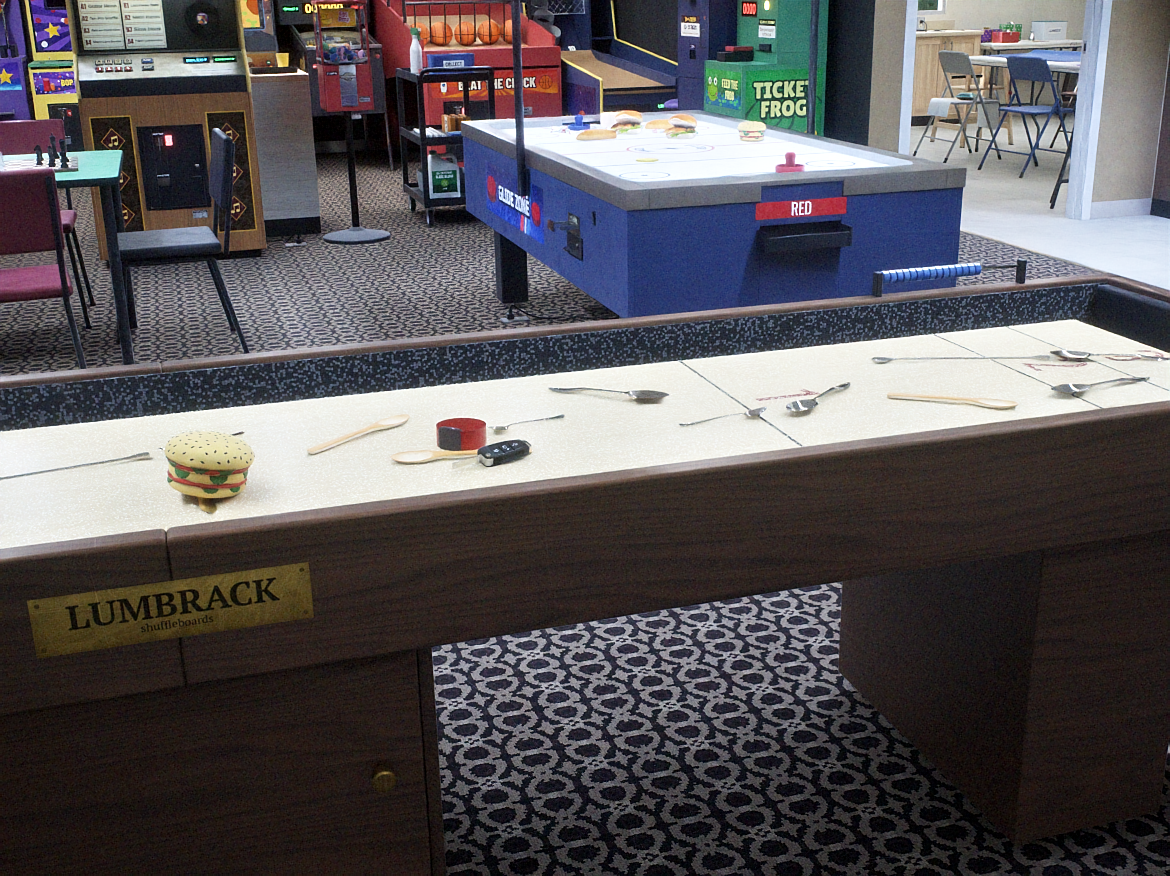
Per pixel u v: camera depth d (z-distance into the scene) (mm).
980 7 12996
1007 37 12582
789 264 4044
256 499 1703
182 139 6771
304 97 7497
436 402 2086
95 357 5214
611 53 10864
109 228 4743
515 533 1583
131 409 2127
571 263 4445
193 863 1670
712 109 7613
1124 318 2541
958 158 10407
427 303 5994
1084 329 2438
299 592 1523
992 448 1754
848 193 4025
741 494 1660
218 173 5081
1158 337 2458
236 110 6809
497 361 2288
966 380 2145
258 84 7402
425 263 6860
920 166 4165
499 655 2835
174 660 1503
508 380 2194
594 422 1976
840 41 7310
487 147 5421
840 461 1689
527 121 5782
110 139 6672
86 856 1623
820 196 4006
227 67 6778
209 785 1643
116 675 1488
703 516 1654
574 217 4338
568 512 1595
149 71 6667
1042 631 1997
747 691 2672
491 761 2448
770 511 1681
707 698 2649
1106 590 2010
